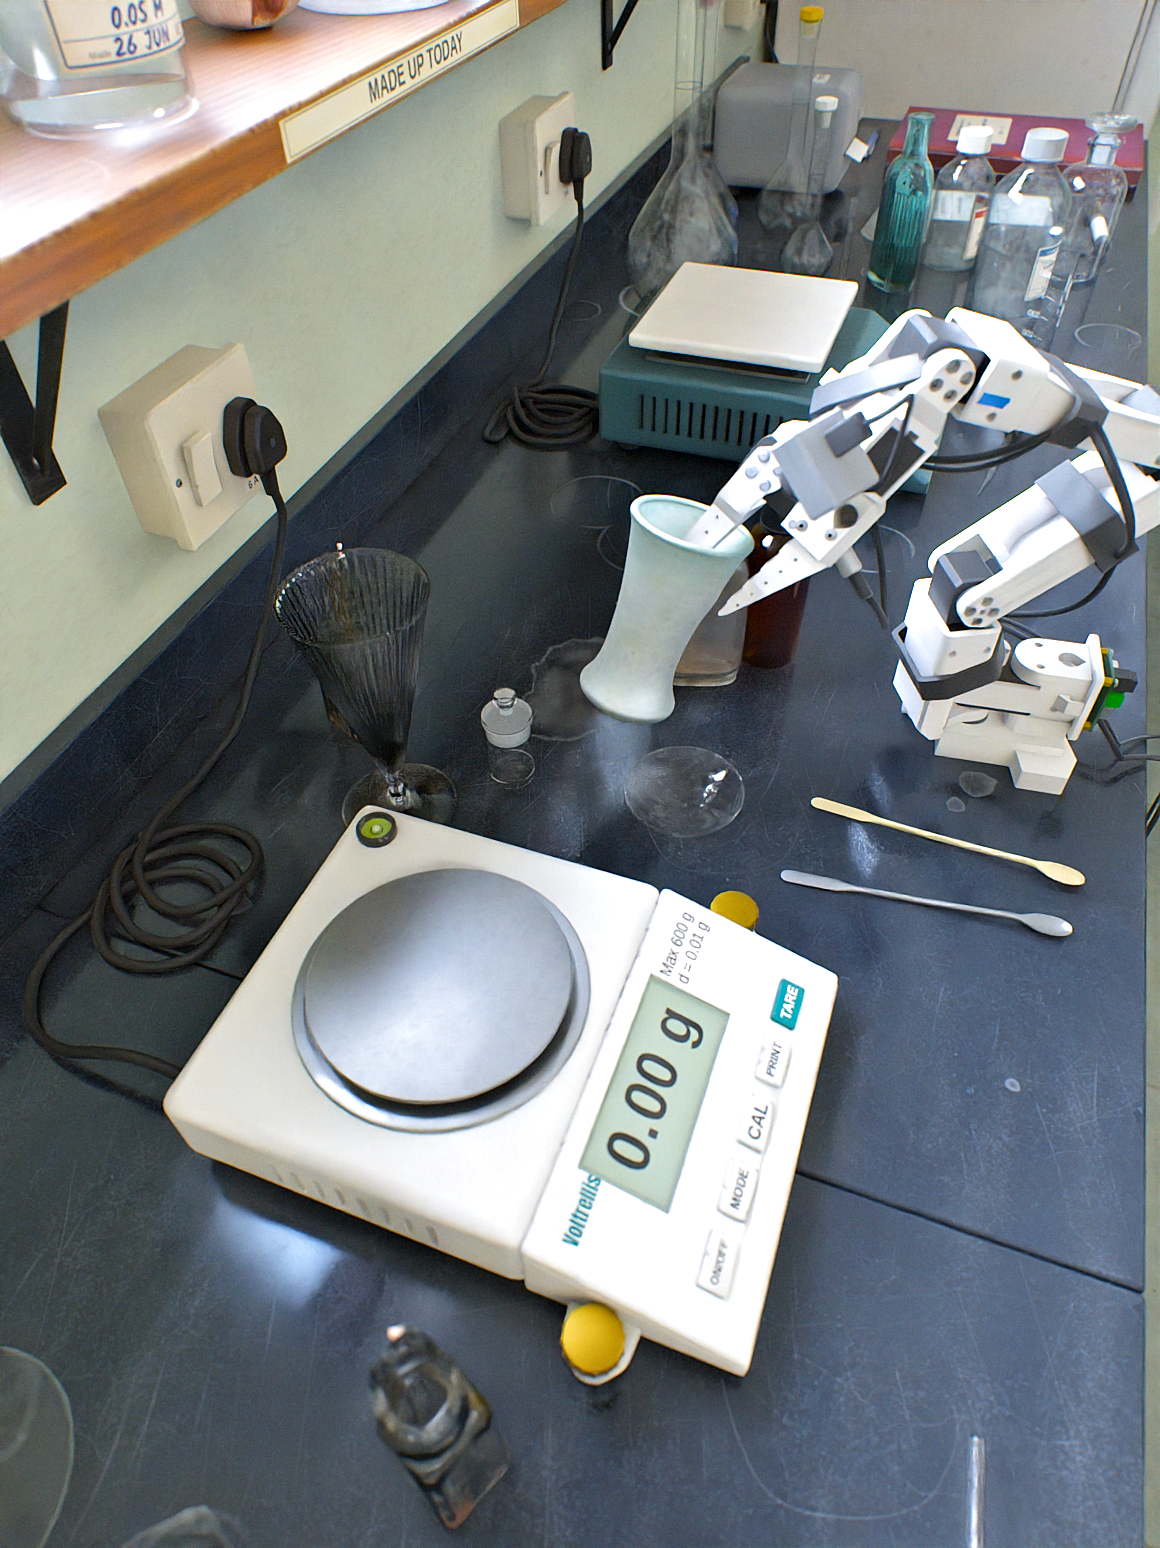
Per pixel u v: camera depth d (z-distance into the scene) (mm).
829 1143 491
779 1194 447
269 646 755
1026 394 467
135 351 590
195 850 618
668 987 493
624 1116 449
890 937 569
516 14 606
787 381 851
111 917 592
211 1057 462
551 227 1096
